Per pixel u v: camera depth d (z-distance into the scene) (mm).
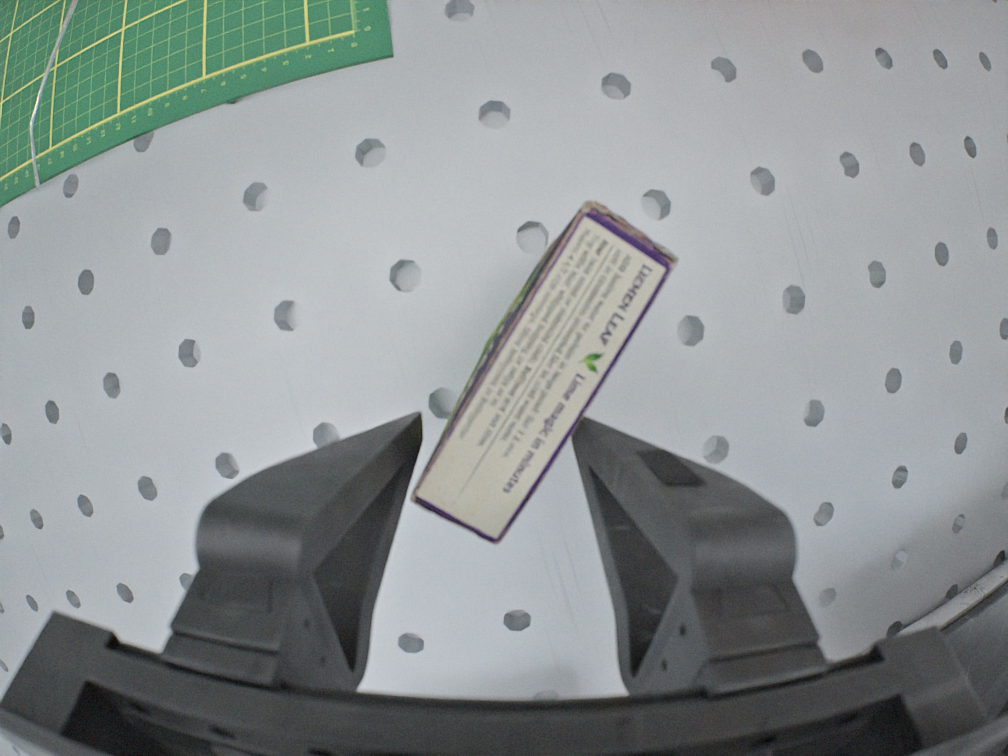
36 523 202
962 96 173
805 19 170
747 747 52
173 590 204
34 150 159
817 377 192
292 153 179
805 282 187
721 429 194
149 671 53
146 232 181
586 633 206
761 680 55
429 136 179
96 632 56
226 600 64
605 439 117
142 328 187
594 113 178
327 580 102
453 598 203
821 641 211
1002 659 168
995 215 181
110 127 171
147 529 199
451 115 178
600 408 193
